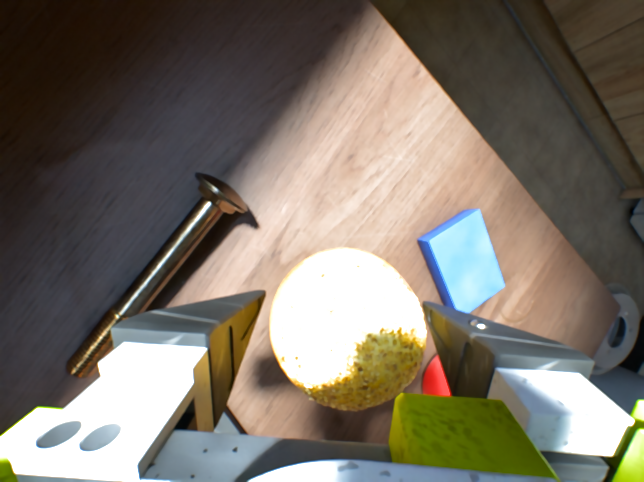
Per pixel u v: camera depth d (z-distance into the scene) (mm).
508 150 1252
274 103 212
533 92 1261
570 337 360
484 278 275
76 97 174
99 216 185
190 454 53
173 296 205
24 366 181
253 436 57
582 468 62
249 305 106
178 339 71
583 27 1023
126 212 190
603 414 59
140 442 51
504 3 1156
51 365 186
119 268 192
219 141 203
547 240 326
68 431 52
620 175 1498
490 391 73
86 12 171
